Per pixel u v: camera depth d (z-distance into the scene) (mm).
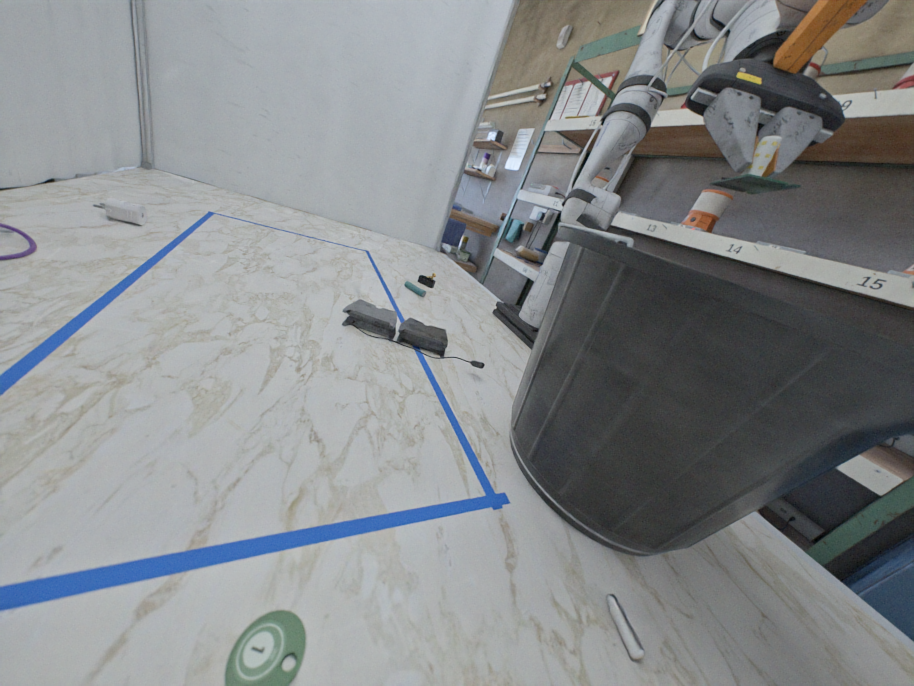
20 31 536
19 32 533
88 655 150
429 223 1438
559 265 684
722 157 1222
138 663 153
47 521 186
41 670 143
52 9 598
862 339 155
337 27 992
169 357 328
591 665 216
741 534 398
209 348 360
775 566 368
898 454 766
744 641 272
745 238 1157
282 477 256
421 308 716
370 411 360
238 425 285
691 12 594
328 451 293
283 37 955
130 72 851
